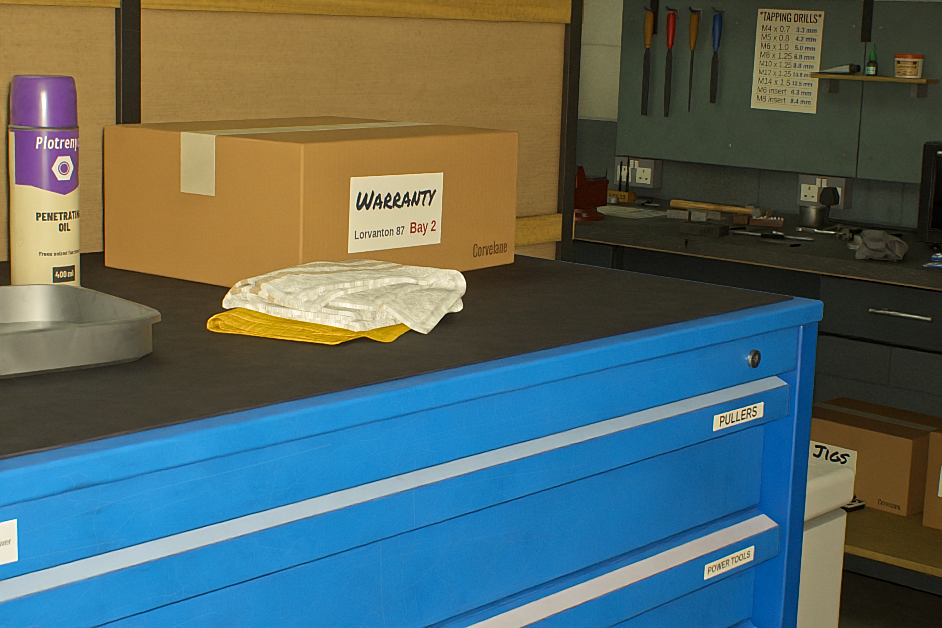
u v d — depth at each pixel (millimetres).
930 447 3979
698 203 4617
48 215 1531
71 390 1160
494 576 1389
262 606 1188
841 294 3754
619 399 1440
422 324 1423
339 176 1583
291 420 1131
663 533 1580
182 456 1061
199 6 2038
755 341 1601
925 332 3625
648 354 1450
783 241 3967
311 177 1550
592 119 5093
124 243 1700
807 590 2259
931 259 3776
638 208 4643
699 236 4058
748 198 4748
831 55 4483
